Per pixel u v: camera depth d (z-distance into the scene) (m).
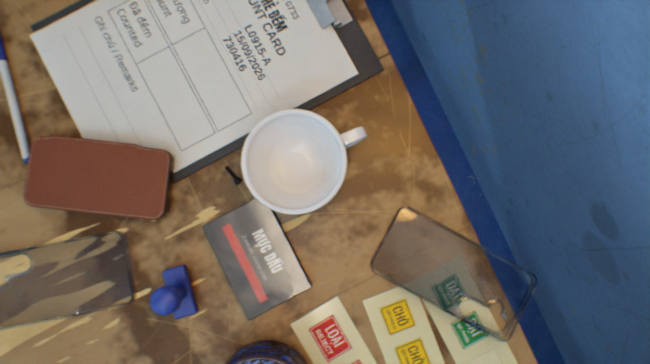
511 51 0.842
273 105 0.538
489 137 1.091
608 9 0.587
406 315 0.525
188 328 0.525
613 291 0.865
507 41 0.840
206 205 0.534
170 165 0.521
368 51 0.544
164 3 0.546
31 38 0.547
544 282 1.153
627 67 0.599
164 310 0.456
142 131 0.536
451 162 1.292
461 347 0.523
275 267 0.515
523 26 0.774
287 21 0.545
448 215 0.534
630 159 0.667
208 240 0.518
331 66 0.541
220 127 0.536
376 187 0.536
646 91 0.586
